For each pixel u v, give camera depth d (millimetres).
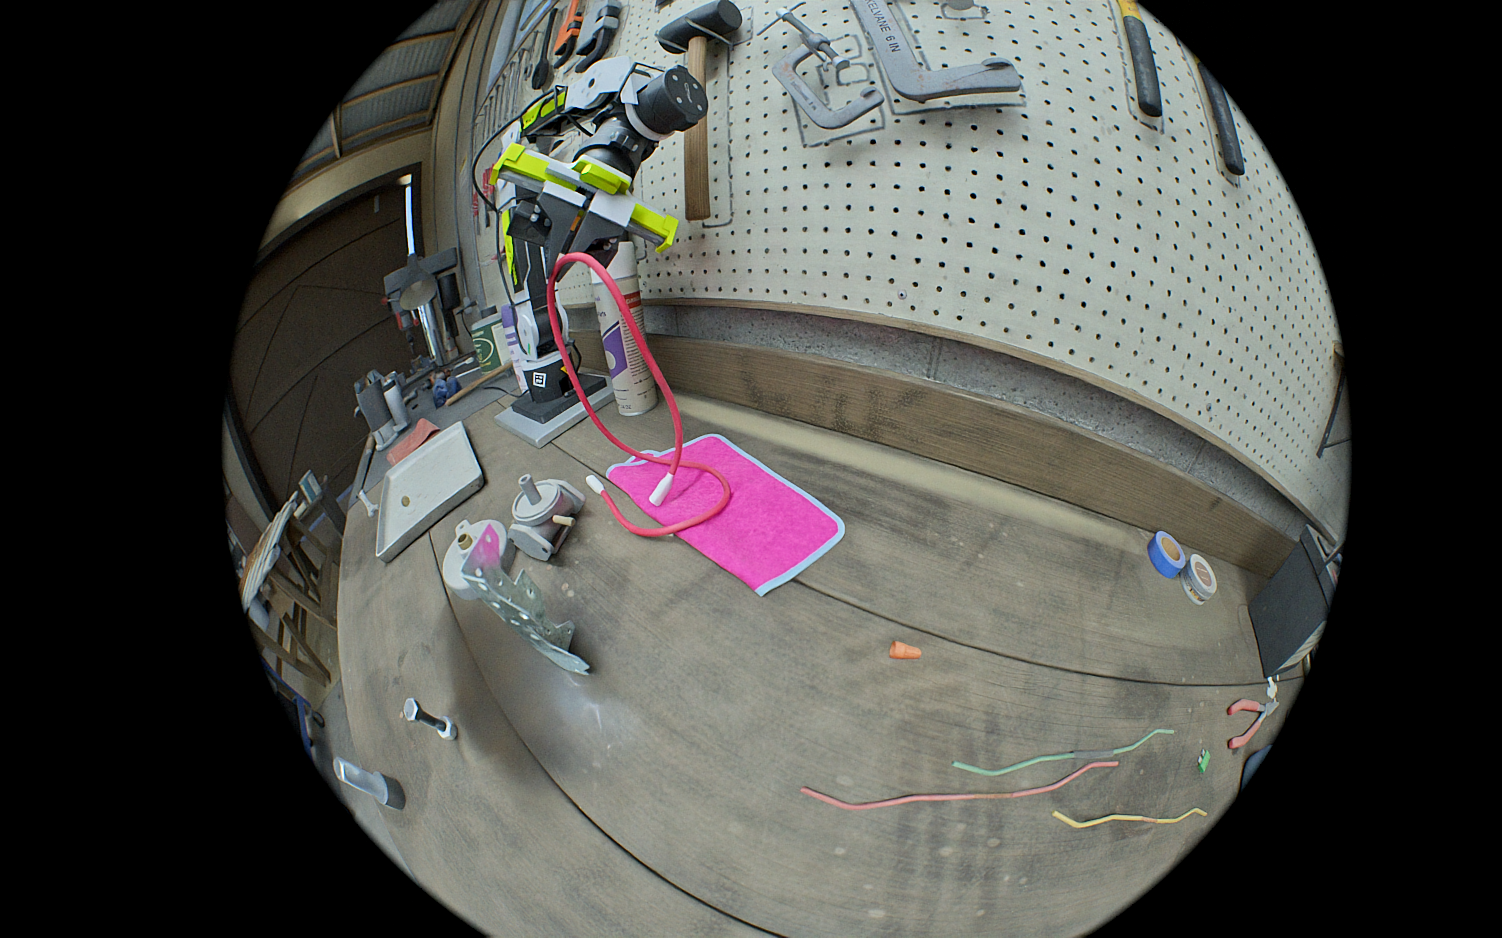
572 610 203
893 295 309
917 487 325
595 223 191
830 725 149
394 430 423
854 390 371
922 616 208
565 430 421
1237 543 123
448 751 71
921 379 334
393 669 93
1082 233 172
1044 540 253
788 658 188
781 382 416
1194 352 139
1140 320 173
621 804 95
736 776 122
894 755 129
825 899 54
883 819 96
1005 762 108
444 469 332
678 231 384
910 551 259
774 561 248
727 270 386
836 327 386
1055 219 181
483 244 743
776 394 429
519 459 364
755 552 254
